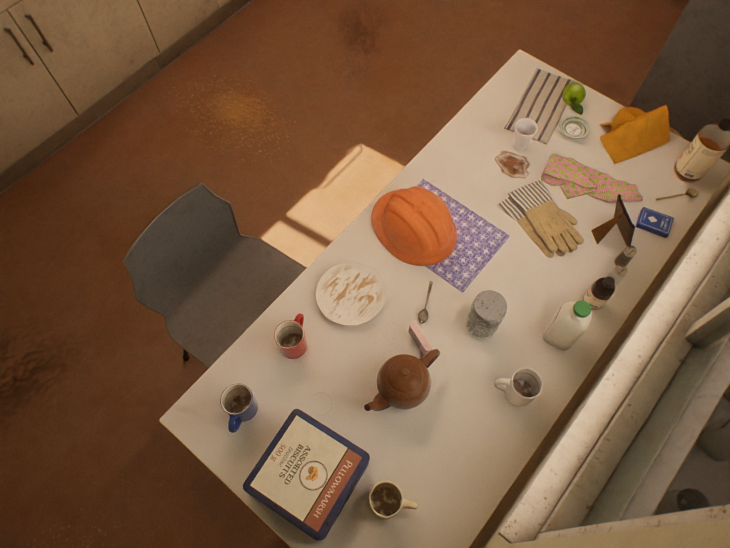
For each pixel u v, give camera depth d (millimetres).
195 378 2338
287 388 1564
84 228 2639
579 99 1918
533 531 1151
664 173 1851
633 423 1211
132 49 2742
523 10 3210
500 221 1781
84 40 2524
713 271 1359
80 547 2080
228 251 2030
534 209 1769
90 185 2739
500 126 1937
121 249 2592
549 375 1574
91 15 2482
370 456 1487
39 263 2565
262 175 2757
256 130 2872
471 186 1836
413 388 1438
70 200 2704
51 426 2262
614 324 1635
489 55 3072
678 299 1360
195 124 2890
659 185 1832
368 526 1417
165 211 1738
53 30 2391
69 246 2600
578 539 760
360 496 1446
